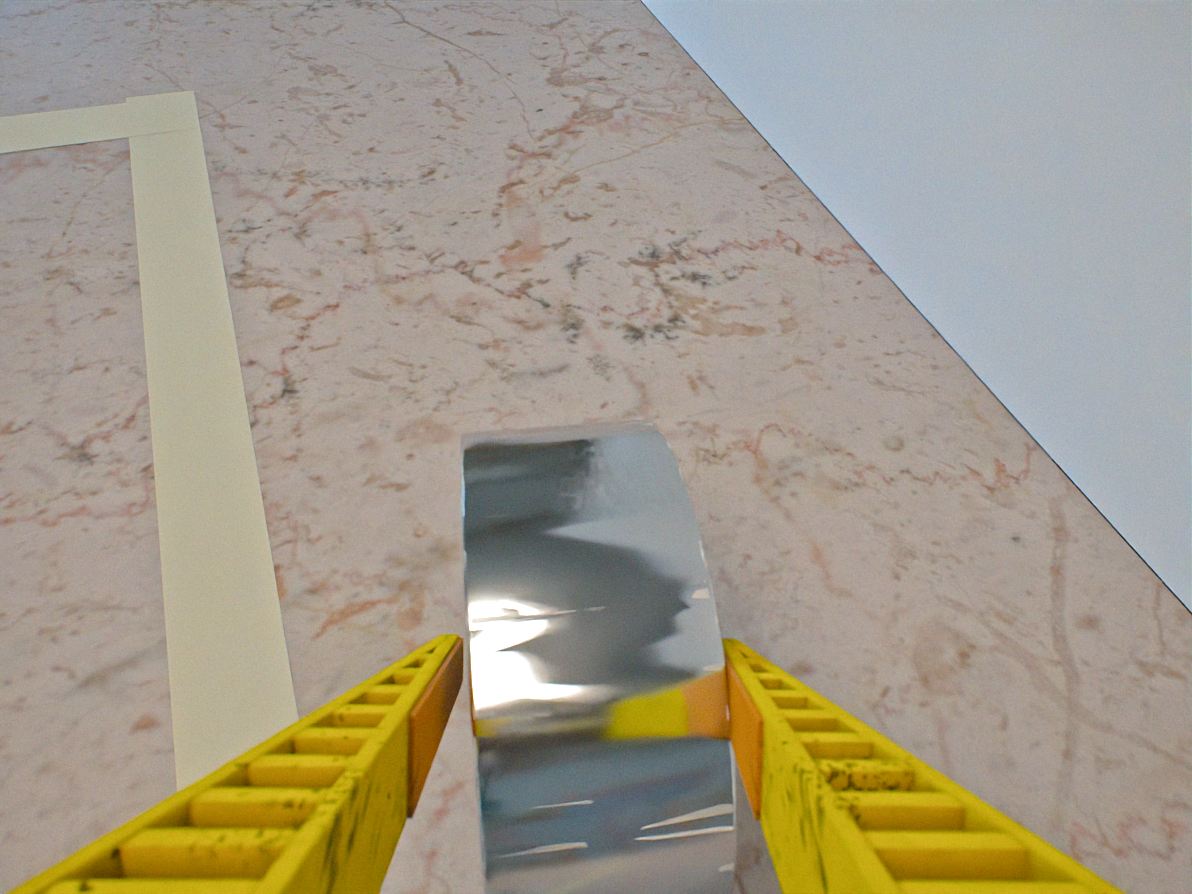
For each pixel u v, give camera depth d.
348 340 0.374
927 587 0.319
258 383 0.354
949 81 0.365
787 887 0.113
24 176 0.427
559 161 0.480
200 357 0.360
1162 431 0.313
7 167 0.431
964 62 0.355
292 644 0.282
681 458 0.348
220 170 0.445
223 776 0.102
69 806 0.245
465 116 0.501
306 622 0.287
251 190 0.437
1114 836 0.266
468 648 0.153
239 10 0.559
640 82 0.547
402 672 0.149
